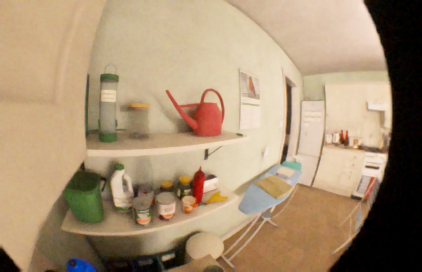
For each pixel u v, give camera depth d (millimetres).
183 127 616
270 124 998
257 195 641
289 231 603
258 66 890
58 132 71
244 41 815
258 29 939
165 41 564
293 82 1413
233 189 815
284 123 1160
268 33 1029
